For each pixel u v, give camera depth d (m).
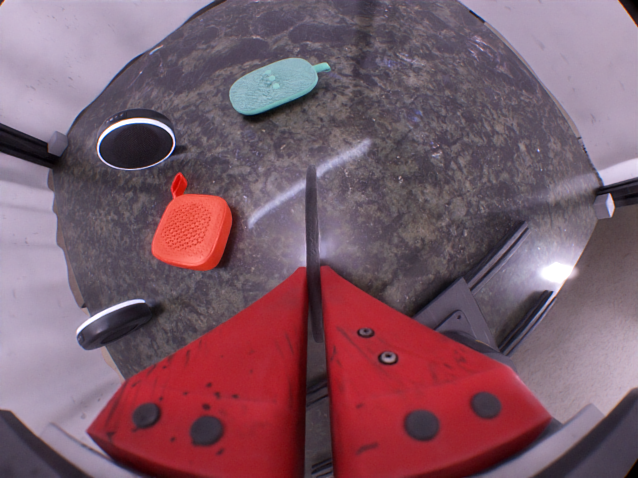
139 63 0.298
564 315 0.369
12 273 0.163
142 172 0.280
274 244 0.264
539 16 0.158
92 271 0.278
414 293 0.254
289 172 0.268
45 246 0.252
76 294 0.897
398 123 0.265
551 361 0.313
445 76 0.265
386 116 0.266
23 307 0.167
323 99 0.271
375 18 0.276
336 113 0.269
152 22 0.250
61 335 0.203
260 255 0.265
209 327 0.264
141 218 0.276
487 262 0.232
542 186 0.249
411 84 0.267
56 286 0.251
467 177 0.257
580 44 0.123
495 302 0.246
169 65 0.291
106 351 1.105
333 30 0.278
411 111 0.265
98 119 0.295
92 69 0.245
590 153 0.235
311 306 0.091
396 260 0.257
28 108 0.182
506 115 0.257
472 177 0.256
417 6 0.275
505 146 0.255
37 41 0.107
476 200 0.255
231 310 0.263
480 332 0.221
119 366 0.268
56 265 0.259
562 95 0.234
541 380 0.300
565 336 0.324
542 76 0.245
